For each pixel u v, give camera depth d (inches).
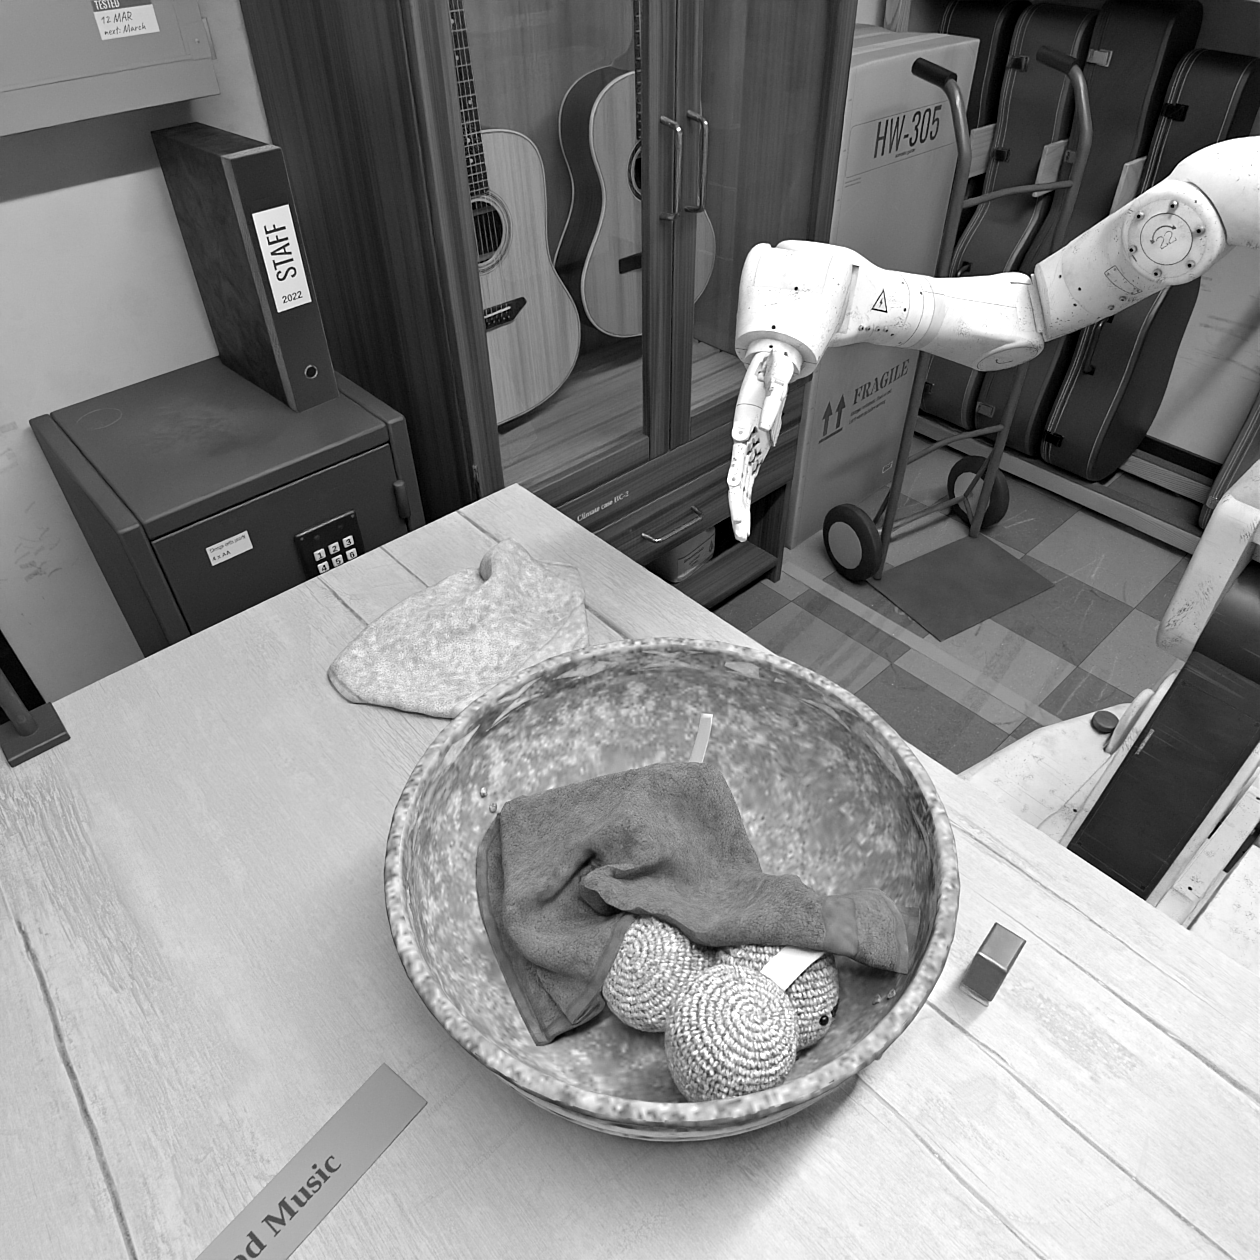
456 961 26.16
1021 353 41.80
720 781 28.59
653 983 24.21
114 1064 26.27
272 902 30.46
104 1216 23.19
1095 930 29.39
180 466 48.72
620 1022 27.07
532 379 67.45
